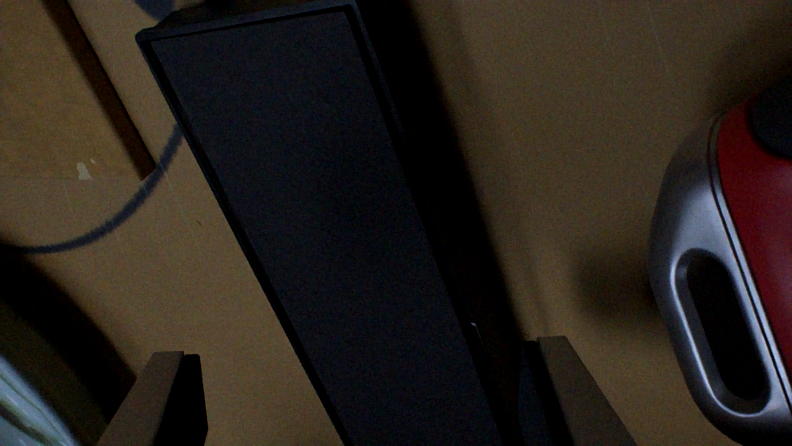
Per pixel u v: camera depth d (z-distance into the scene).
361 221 0.110
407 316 0.118
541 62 0.088
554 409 0.085
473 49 0.092
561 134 0.093
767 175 0.062
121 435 0.082
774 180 0.062
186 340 0.188
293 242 0.123
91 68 0.136
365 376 0.135
